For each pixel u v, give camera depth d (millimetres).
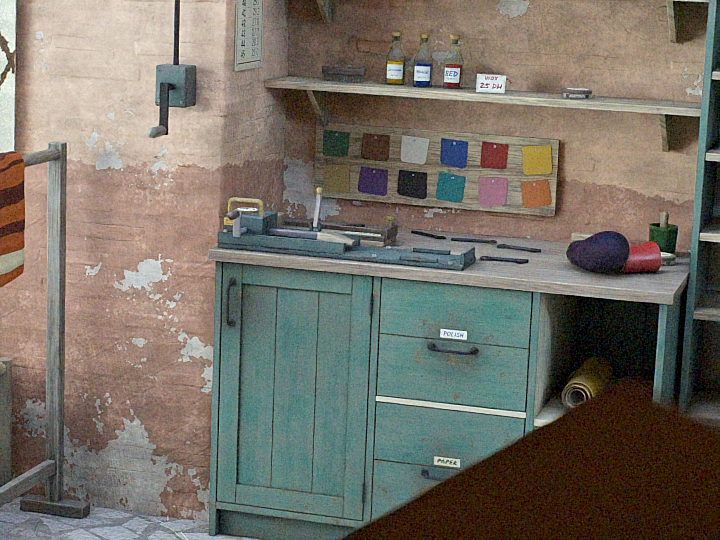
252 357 4879
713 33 4649
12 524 5032
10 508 5165
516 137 5167
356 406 4809
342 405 4828
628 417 126
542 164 5156
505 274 4657
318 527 4932
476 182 5223
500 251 4986
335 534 4921
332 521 4885
